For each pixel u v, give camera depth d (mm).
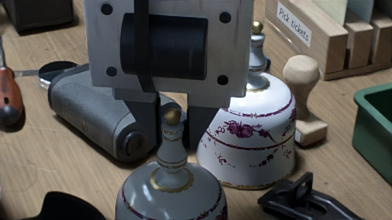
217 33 369
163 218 434
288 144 554
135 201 443
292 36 731
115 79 396
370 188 562
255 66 530
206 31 360
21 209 530
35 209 531
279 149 547
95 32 377
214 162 558
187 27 361
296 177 571
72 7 754
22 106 618
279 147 546
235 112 531
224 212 455
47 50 725
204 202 443
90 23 373
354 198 552
